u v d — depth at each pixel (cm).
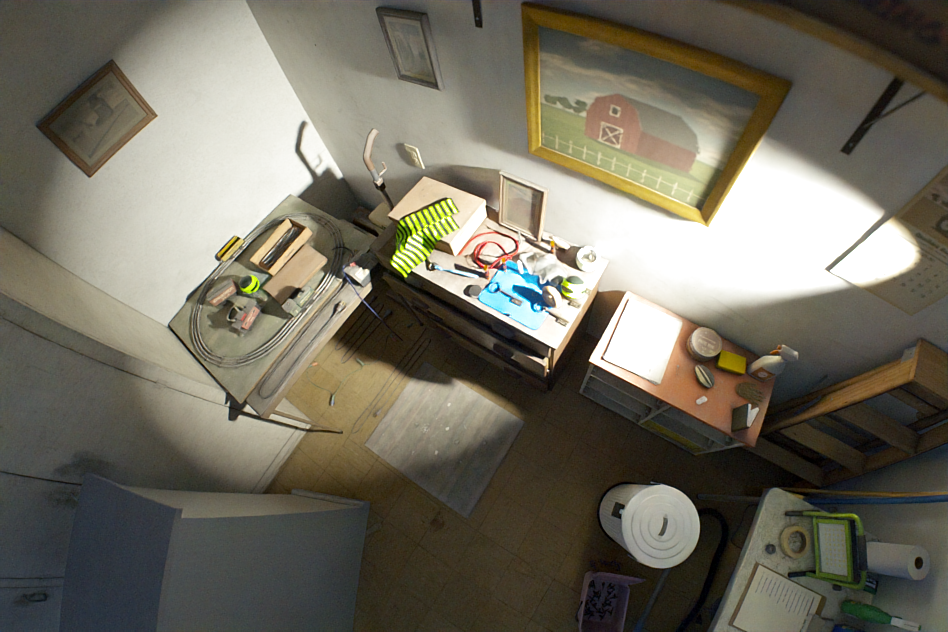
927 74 28.9
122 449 96.7
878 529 114.7
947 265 66.7
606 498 172.5
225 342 143.9
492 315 132.4
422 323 224.4
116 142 96.7
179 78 107.9
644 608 157.3
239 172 152.3
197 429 127.0
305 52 126.6
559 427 198.4
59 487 75.0
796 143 69.7
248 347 143.1
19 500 61.1
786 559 105.2
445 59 99.9
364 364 213.0
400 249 136.4
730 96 68.3
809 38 52.5
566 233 143.5
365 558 166.5
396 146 153.7
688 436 162.1
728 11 56.4
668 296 141.7
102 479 70.9
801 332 115.7
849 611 91.6
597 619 155.3
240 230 166.8
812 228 83.6
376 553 167.9
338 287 157.7
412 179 171.1
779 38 55.5
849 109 57.9
